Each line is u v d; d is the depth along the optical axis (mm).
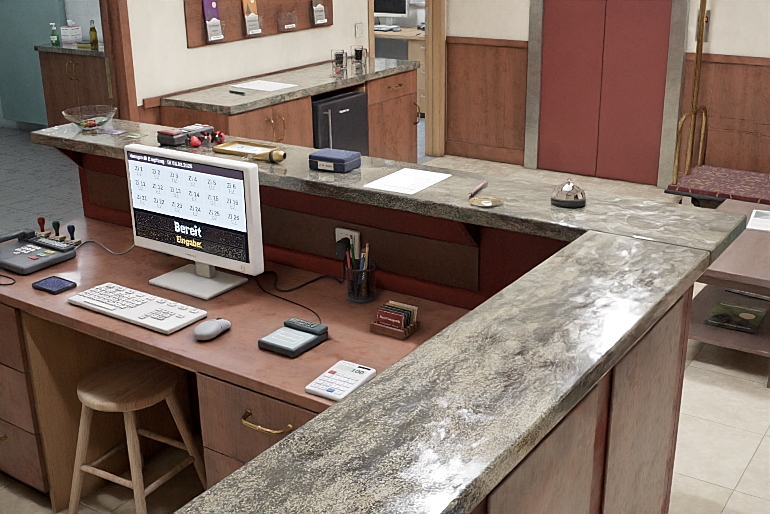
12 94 8096
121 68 4505
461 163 6968
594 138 6460
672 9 5881
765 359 3830
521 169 6779
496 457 1193
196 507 1099
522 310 1637
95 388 2728
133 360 2897
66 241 3060
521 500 1477
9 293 2660
